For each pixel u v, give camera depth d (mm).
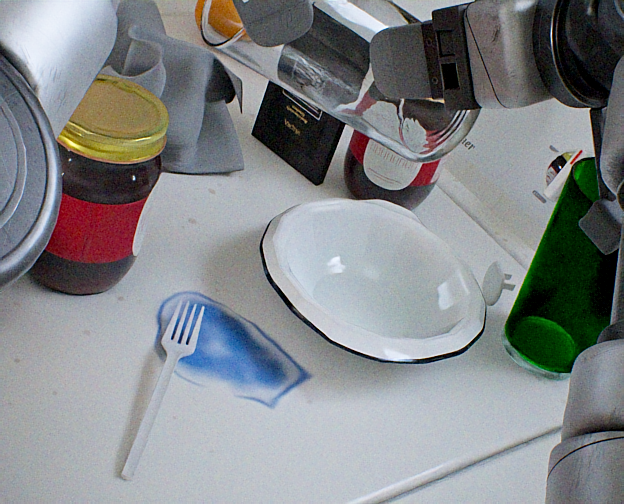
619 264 433
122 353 677
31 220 338
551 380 794
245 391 685
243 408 673
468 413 736
